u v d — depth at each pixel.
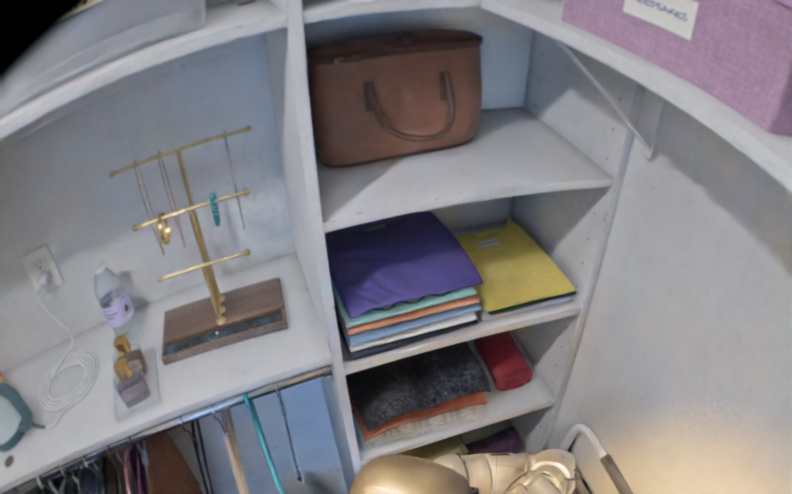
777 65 0.250
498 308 1.069
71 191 0.741
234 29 0.424
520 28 0.822
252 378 0.955
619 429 1.208
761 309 0.691
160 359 0.976
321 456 1.833
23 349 0.957
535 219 1.175
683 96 0.326
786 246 0.596
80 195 0.760
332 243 1.027
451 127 0.772
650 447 1.111
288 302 1.054
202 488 1.699
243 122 0.816
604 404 1.234
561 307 1.139
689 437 0.973
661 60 0.346
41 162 0.649
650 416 1.075
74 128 0.636
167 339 0.976
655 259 0.879
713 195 0.682
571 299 1.154
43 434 0.883
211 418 1.464
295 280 1.088
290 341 1.001
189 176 0.861
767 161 0.288
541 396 1.426
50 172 0.679
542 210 1.130
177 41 0.417
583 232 1.020
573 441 1.448
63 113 0.586
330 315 0.900
